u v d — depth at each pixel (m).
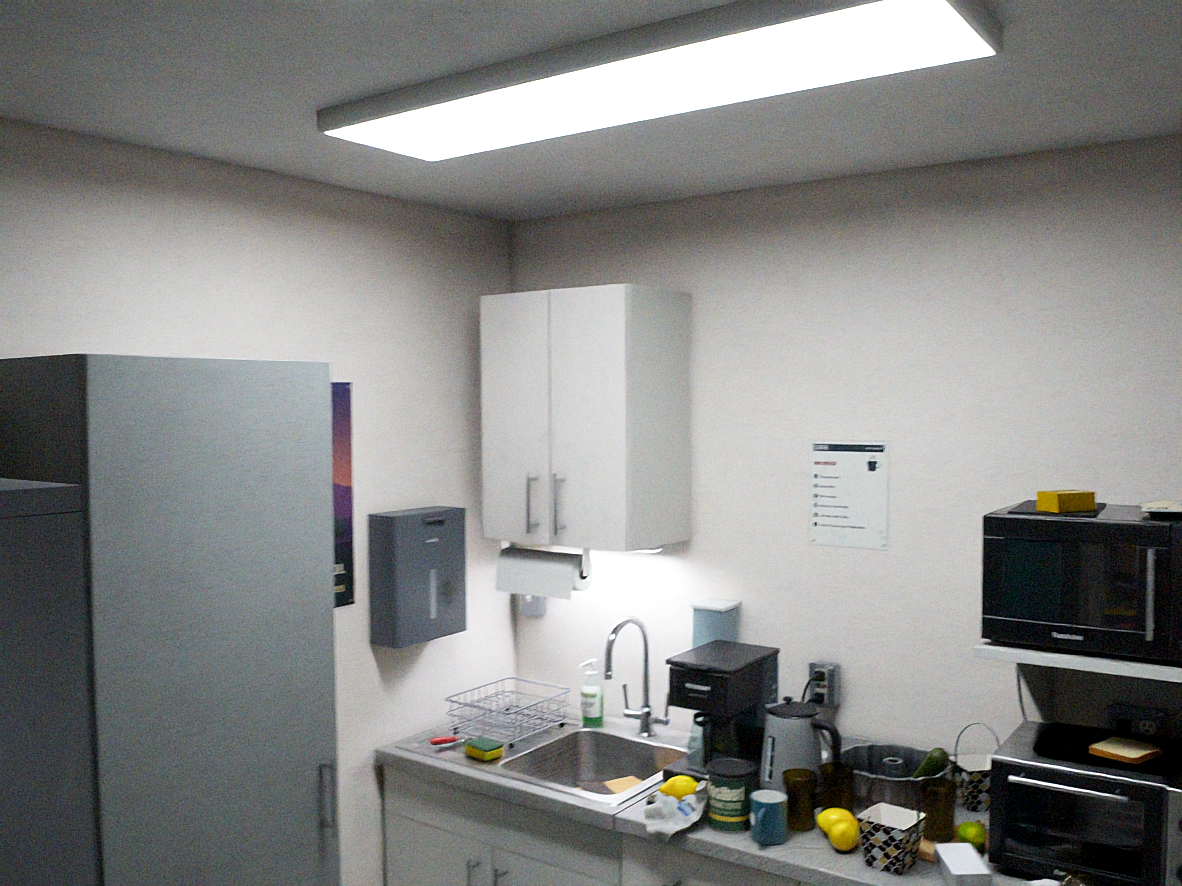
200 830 1.906
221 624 1.941
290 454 2.066
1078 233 2.339
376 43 1.651
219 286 2.449
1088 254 2.328
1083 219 2.331
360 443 2.817
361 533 2.824
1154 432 2.261
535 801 2.516
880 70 1.659
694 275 2.931
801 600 2.772
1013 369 2.434
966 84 1.875
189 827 1.887
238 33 1.594
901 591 2.610
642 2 1.490
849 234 2.660
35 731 0.746
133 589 1.794
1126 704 2.298
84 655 0.777
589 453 2.755
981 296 2.471
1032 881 2.009
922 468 2.569
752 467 2.844
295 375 2.073
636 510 2.730
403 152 2.194
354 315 2.792
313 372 2.110
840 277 2.678
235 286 2.485
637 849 2.374
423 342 3.005
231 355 2.480
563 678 3.252
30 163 2.078
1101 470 2.328
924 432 2.564
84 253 2.176
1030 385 2.412
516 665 3.363
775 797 2.266
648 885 2.360
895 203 2.586
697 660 2.538
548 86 1.743
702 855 2.273
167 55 1.688
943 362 2.530
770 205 2.787
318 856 2.135
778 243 2.777
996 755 2.051
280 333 2.596
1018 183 2.412
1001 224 2.438
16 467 1.876
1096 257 2.318
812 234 2.719
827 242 2.696
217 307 2.446
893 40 1.519
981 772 2.348
